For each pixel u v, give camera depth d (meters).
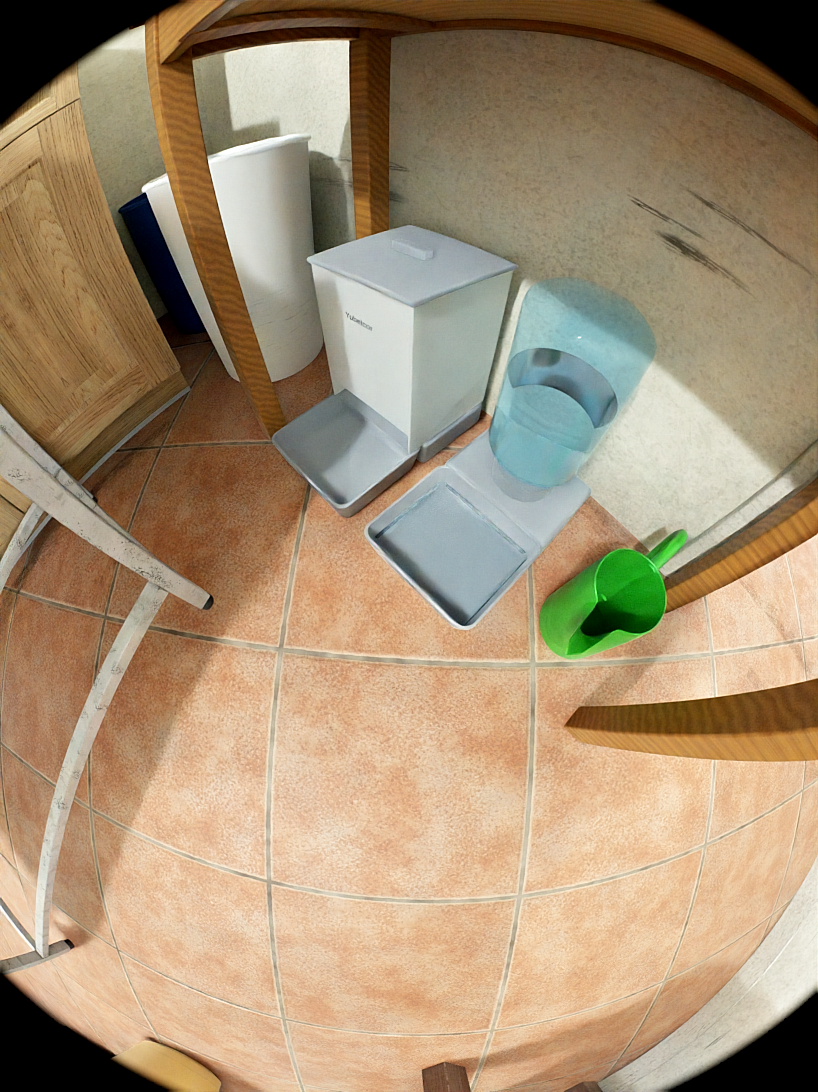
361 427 0.636
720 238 0.182
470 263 0.360
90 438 0.503
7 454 0.143
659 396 0.381
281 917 0.324
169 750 0.415
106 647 0.465
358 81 0.186
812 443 0.233
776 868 0.292
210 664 0.474
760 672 0.481
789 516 0.257
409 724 0.459
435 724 0.460
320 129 0.341
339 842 0.387
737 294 0.212
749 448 0.315
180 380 0.652
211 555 0.540
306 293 0.565
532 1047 0.173
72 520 0.229
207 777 0.407
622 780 0.424
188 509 0.571
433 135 0.281
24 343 0.272
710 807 0.389
